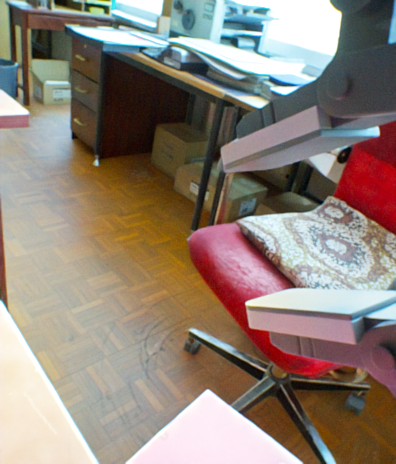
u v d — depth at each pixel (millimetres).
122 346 1366
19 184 2159
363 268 923
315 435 1076
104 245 1832
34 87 3398
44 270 1618
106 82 2376
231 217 2205
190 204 2311
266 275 905
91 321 1435
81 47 2414
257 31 2342
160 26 2750
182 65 1764
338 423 1261
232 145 113
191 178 2308
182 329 1480
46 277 1586
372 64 76
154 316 1511
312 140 92
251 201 2267
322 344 100
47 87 3262
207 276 944
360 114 79
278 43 2437
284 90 1410
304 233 1008
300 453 1155
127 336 1406
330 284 845
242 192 2219
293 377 1212
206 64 1844
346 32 85
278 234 981
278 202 1983
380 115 80
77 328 1397
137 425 1139
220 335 1489
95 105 2440
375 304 93
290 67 1800
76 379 1229
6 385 335
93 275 1645
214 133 1703
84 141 2720
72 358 1290
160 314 1525
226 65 1666
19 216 1906
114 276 1663
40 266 1634
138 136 2720
